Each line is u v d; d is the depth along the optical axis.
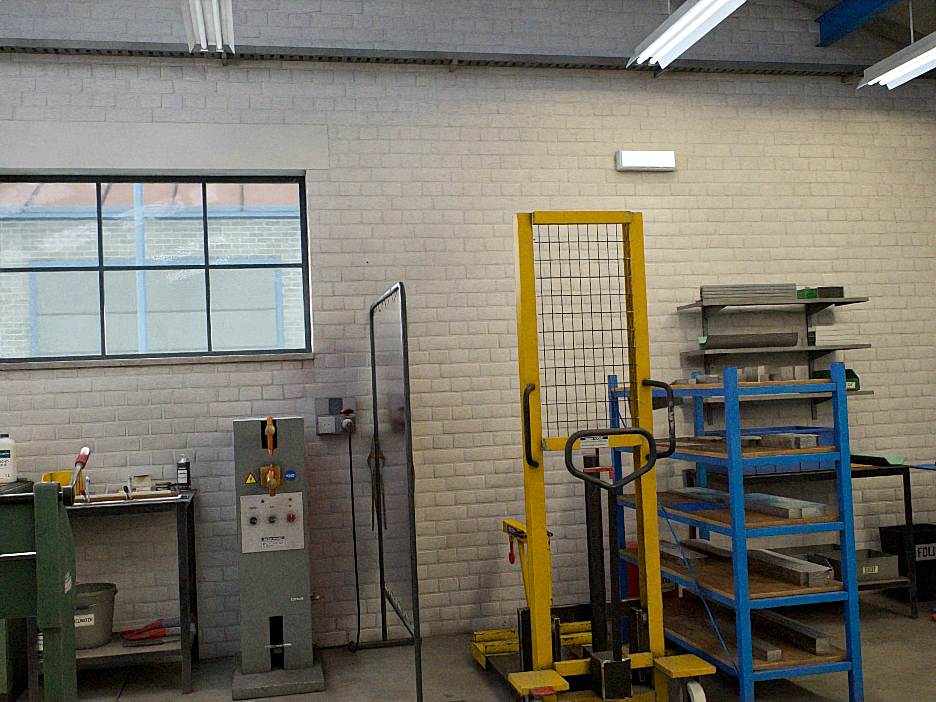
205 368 4.995
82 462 2.784
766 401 5.647
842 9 5.596
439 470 5.226
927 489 5.847
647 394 3.875
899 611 5.278
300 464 4.532
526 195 5.396
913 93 5.941
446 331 5.268
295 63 5.157
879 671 4.231
